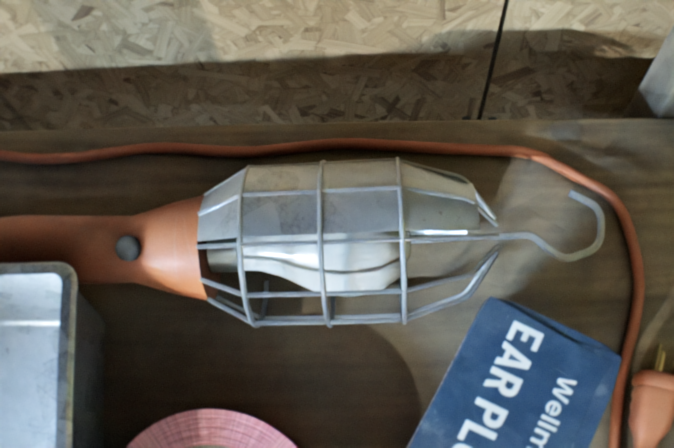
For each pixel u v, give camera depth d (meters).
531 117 0.657
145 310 0.428
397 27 0.529
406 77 0.591
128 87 0.591
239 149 0.467
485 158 0.473
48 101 0.606
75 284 0.355
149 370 0.412
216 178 0.466
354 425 0.400
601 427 0.398
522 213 0.456
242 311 0.410
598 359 0.299
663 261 0.442
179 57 0.555
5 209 0.455
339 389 0.409
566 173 0.462
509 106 0.638
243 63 0.566
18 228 0.386
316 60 0.566
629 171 0.469
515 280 0.438
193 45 0.541
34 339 0.415
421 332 0.424
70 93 0.596
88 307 0.389
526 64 0.577
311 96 0.615
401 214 0.361
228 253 0.389
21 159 0.464
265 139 0.478
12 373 0.405
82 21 0.506
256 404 0.405
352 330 0.424
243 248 0.389
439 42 0.547
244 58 0.560
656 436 0.376
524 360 0.300
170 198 0.460
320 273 0.358
